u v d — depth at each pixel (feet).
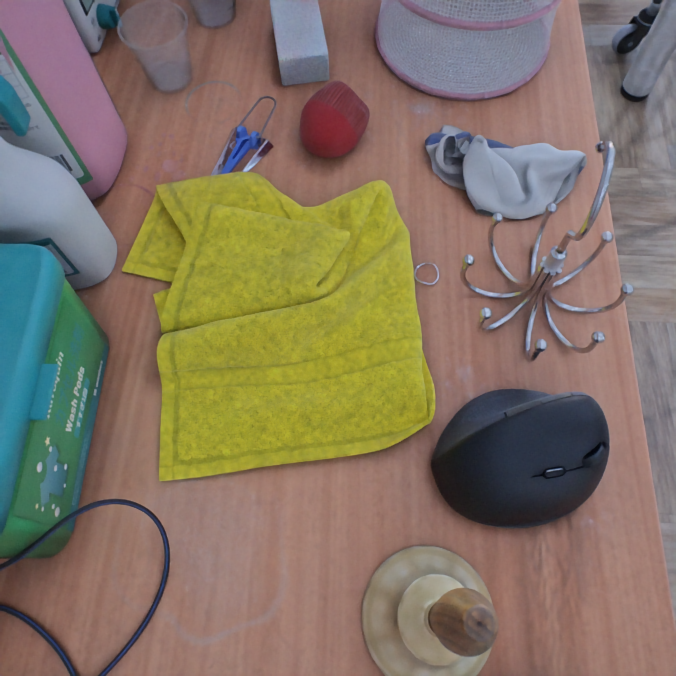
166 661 1.148
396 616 1.033
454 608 0.739
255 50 1.819
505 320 1.424
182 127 1.697
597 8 5.926
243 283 1.379
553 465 1.141
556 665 1.139
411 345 1.357
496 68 1.780
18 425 0.996
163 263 1.503
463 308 1.453
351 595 1.193
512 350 1.407
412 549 1.209
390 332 1.371
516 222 1.554
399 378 1.327
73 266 1.382
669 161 5.137
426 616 0.971
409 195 1.593
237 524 1.251
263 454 1.295
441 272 1.495
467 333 1.426
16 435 0.990
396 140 1.670
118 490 1.282
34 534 1.075
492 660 1.144
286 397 1.346
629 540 1.231
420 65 1.774
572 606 1.181
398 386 1.320
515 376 1.380
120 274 1.501
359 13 1.882
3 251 1.106
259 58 1.805
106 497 1.276
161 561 1.222
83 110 1.407
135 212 1.578
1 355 1.020
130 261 1.505
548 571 1.208
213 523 1.252
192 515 1.259
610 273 1.490
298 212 1.456
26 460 1.034
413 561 1.174
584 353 1.337
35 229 1.239
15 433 0.987
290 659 1.148
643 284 4.647
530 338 1.405
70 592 1.200
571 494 1.171
